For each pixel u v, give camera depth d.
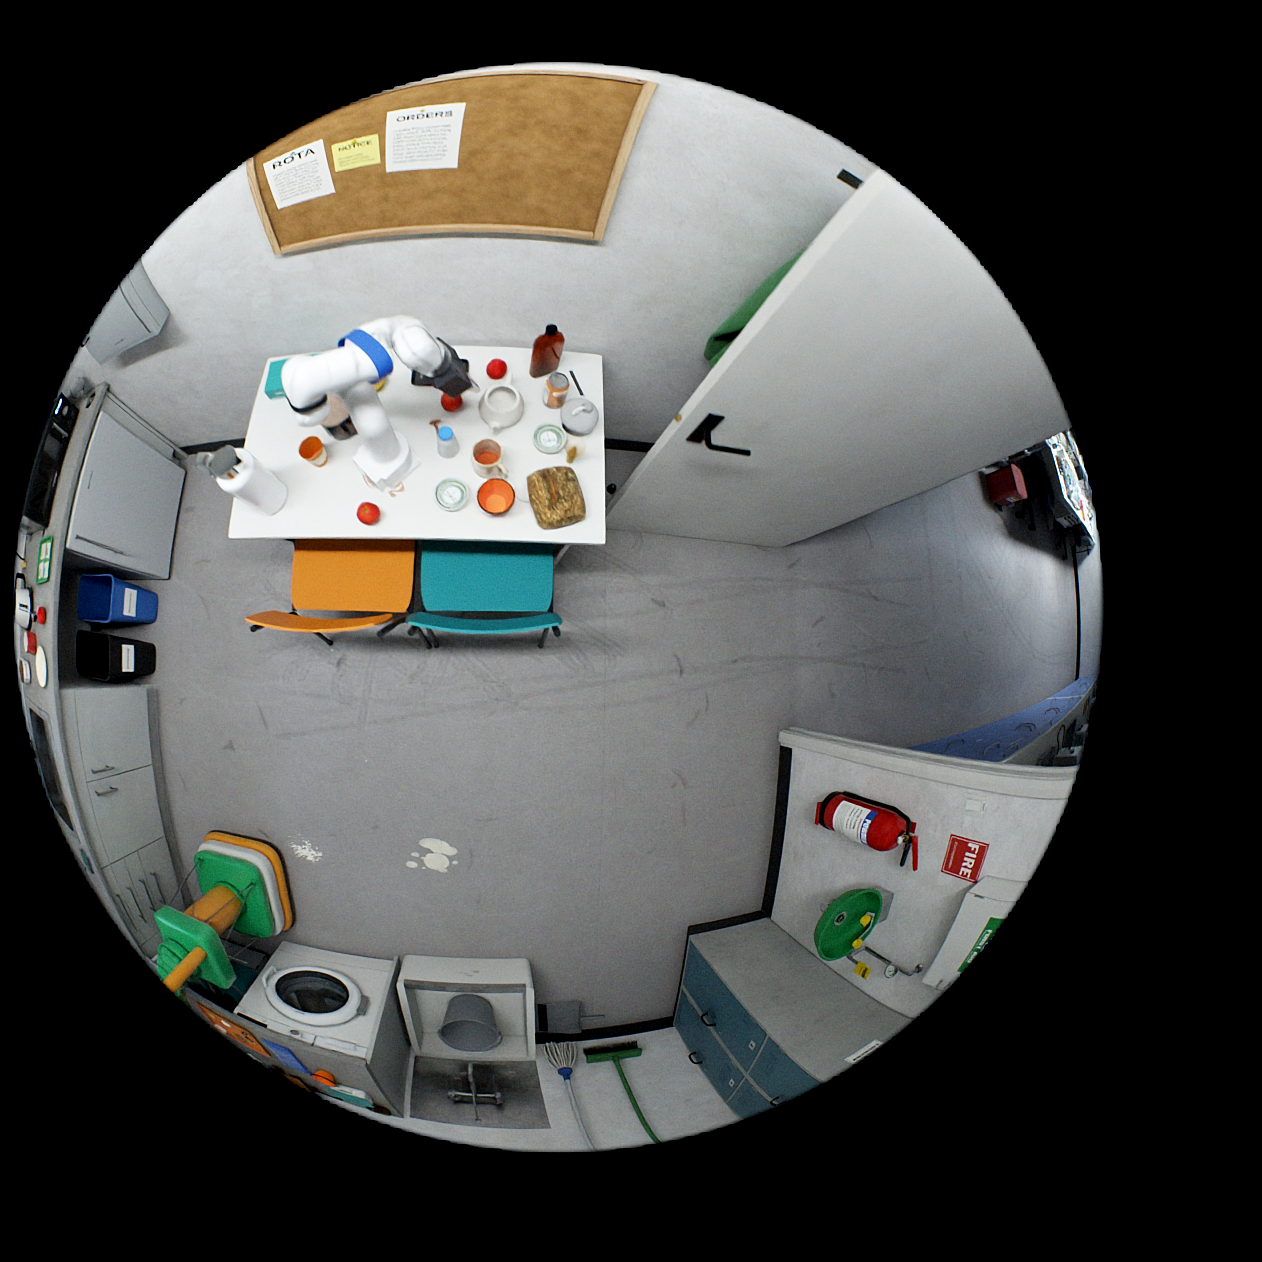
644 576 2.074
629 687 2.018
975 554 2.440
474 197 0.723
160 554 1.651
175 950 0.815
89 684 1.223
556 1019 1.799
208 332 1.003
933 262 0.354
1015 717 2.131
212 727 1.748
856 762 1.532
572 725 1.970
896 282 0.452
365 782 1.831
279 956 1.498
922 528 2.360
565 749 1.957
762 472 1.307
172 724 1.711
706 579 2.112
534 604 1.553
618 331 1.257
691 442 1.168
